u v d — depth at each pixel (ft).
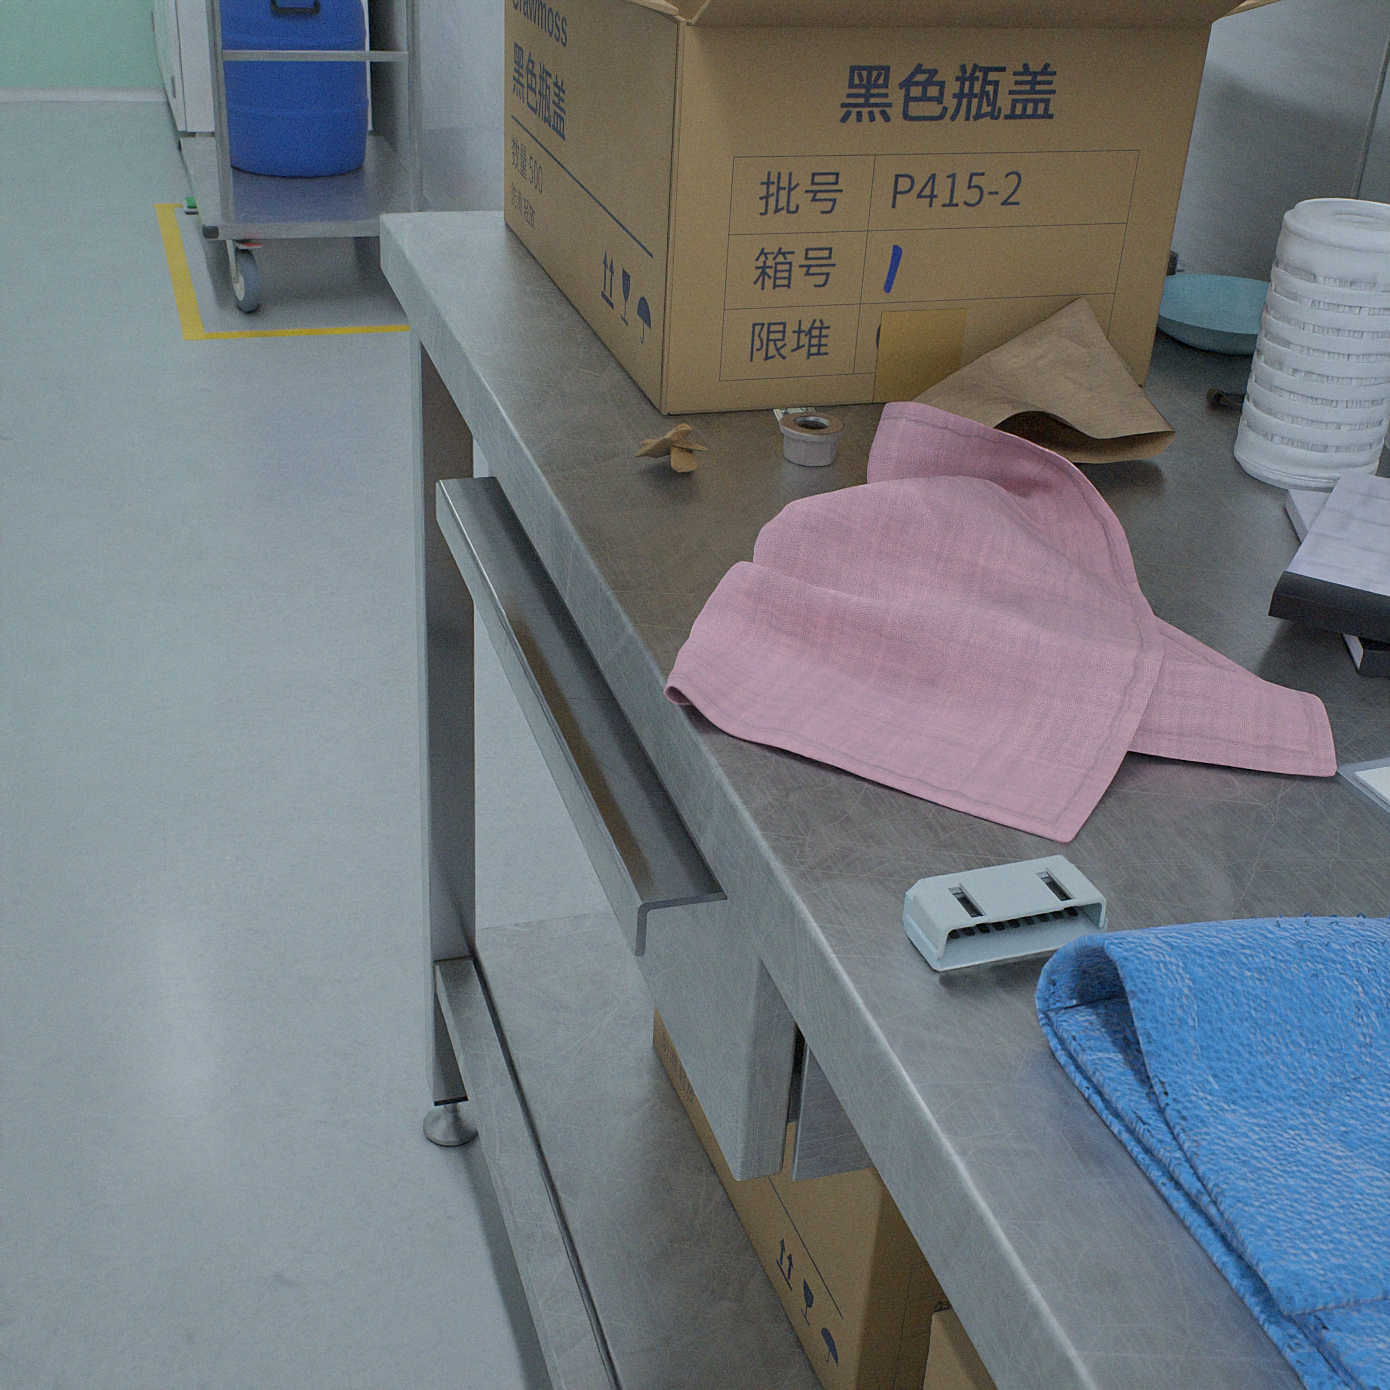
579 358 3.293
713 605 2.345
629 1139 4.358
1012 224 3.080
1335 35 3.691
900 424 2.698
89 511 8.934
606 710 2.512
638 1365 3.777
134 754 6.994
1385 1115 1.542
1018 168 3.035
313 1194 5.040
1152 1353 1.368
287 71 12.057
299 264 12.775
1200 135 4.167
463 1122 5.255
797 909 1.847
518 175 3.894
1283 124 3.877
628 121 3.063
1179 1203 1.491
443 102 12.895
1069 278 3.163
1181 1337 1.383
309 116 12.220
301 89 12.132
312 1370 4.524
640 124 2.998
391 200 12.076
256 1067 5.480
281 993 5.790
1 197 13.855
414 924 6.145
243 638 7.868
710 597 2.356
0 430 9.784
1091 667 2.180
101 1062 5.464
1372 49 3.590
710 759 2.091
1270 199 3.944
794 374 3.092
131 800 6.714
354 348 11.279
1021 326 3.179
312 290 12.267
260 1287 4.744
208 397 10.394
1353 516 2.663
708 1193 4.217
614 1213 4.146
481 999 4.791
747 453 2.930
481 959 4.936
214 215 11.506
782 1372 3.782
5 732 7.084
